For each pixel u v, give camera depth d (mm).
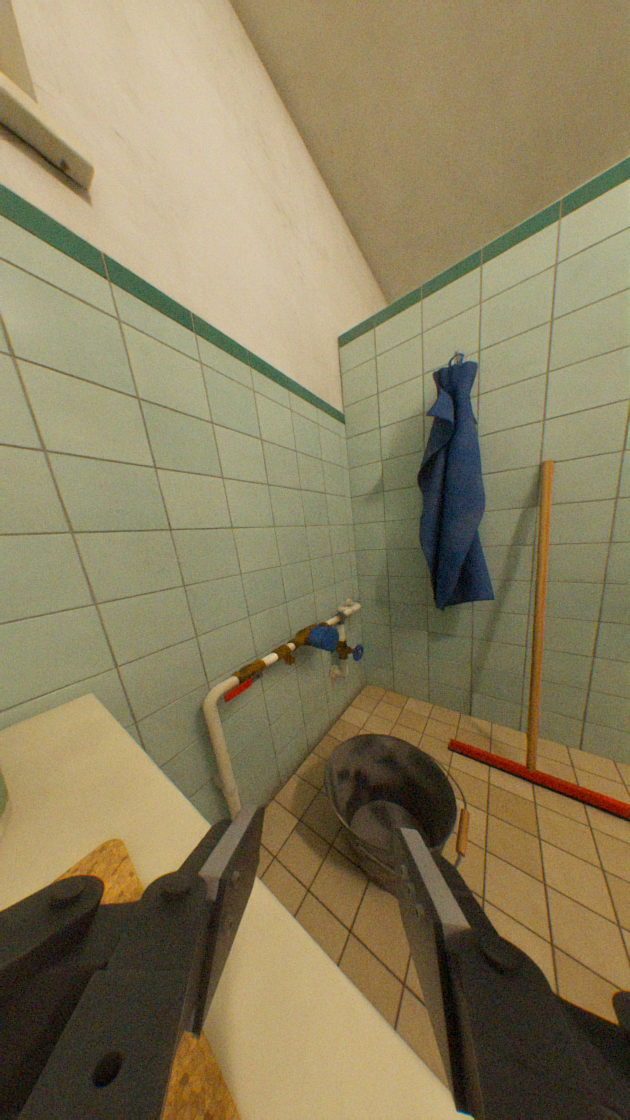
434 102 733
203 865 57
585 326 631
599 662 774
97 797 232
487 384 763
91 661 417
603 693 788
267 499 716
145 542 474
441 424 775
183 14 497
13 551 346
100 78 403
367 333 916
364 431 1009
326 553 971
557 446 711
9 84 306
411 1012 418
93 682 420
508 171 891
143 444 465
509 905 526
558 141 829
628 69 704
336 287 967
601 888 540
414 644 1113
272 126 687
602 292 605
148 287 462
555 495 738
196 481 548
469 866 590
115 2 414
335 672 1023
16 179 339
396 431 941
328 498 968
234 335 617
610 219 574
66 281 377
